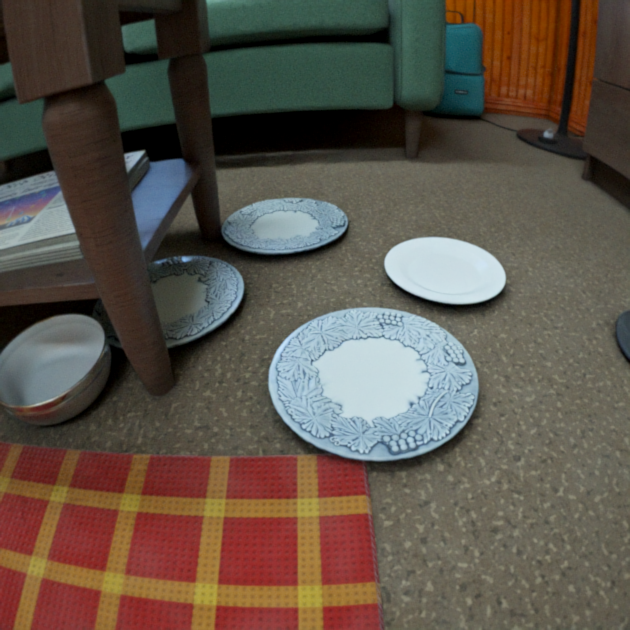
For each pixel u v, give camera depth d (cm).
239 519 30.5
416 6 72.8
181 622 23.5
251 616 24.1
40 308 55.8
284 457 35.2
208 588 25.8
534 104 158.8
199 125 56.2
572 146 113.0
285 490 32.6
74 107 23.3
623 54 63.5
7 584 23.6
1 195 52.1
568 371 41.8
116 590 25.0
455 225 70.3
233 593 25.5
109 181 27.8
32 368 44.5
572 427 35.8
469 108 138.3
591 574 24.0
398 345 45.2
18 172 130.5
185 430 38.4
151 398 41.7
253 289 56.7
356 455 34.0
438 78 83.6
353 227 70.2
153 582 25.9
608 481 30.4
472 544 28.1
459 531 29.2
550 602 23.1
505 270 58.5
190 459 35.0
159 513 30.7
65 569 25.8
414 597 25.3
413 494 32.3
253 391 42.3
